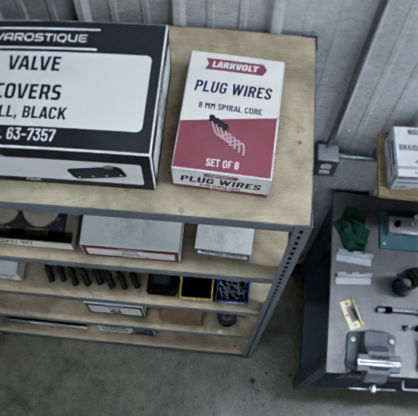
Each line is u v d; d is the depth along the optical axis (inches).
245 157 52.33
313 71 58.49
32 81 50.87
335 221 92.37
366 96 70.18
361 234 91.64
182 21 60.10
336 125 74.36
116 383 122.70
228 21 60.16
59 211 56.41
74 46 51.70
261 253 71.73
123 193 55.45
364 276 89.46
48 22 52.41
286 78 58.30
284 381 122.54
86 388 122.48
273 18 57.87
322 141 81.47
